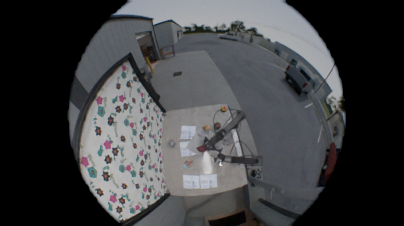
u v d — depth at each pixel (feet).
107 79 0.553
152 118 2.535
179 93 7.677
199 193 1.974
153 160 1.987
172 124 3.407
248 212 2.104
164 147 2.864
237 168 2.490
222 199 3.166
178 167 2.497
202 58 12.770
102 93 0.495
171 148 2.867
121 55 3.254
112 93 0.773
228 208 2.660
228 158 1.965
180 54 14.991
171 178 2.228
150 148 2.040
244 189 3.267
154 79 9.418
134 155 1.240
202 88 8.039
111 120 0.763
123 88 1.107
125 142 1.072
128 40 3.081
